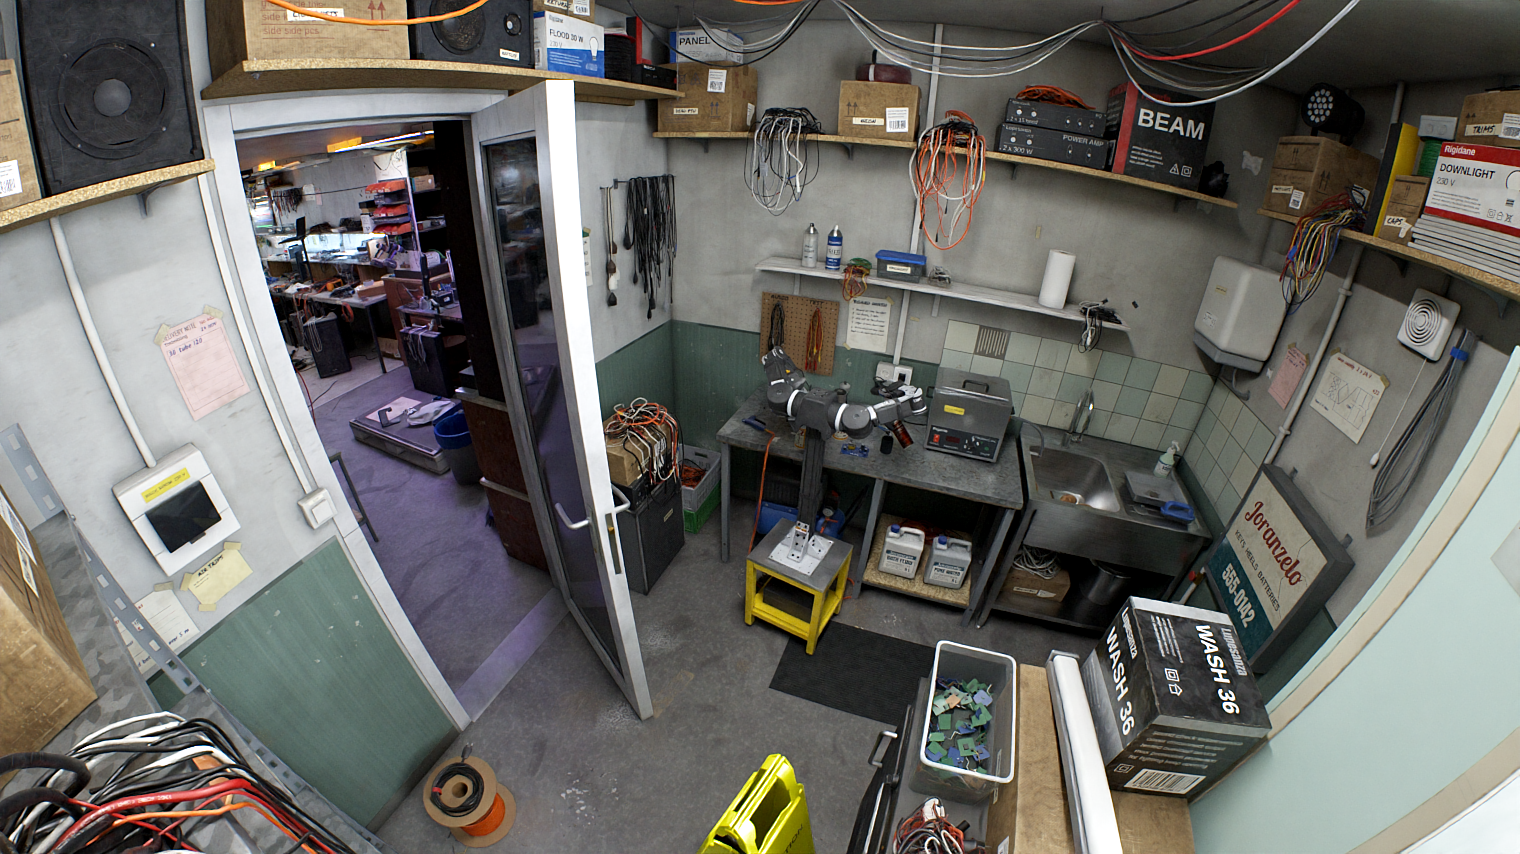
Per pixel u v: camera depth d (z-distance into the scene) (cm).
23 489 46.0
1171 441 214.6
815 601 206.3
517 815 152.3
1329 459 114.9
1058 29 149.4
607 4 163.7
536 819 152.2
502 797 157.1
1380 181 75.8
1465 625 30.9
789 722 196.1
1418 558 40.6
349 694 126.9
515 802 156.5
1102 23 118.2
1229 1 83.8
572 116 88.7
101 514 61.5
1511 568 26.2
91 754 15.4
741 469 316.9
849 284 216.4
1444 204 55.7
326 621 118.8
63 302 50.0
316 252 547.2
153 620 72.0
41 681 17.6
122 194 50.1
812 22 188.3
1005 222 201.9
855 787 171.5
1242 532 145.9
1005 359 229.2
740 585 263.0
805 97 205.5
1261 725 57.5
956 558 231.6
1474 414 62.9
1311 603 105.2
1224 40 109.7
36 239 42.6
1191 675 67.9
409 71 89.4
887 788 108.5
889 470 213.6
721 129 197.9
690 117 199.9
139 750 18.8
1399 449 84.0
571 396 119.8
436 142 162.0
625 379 253.6
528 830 148.1
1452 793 24.2
